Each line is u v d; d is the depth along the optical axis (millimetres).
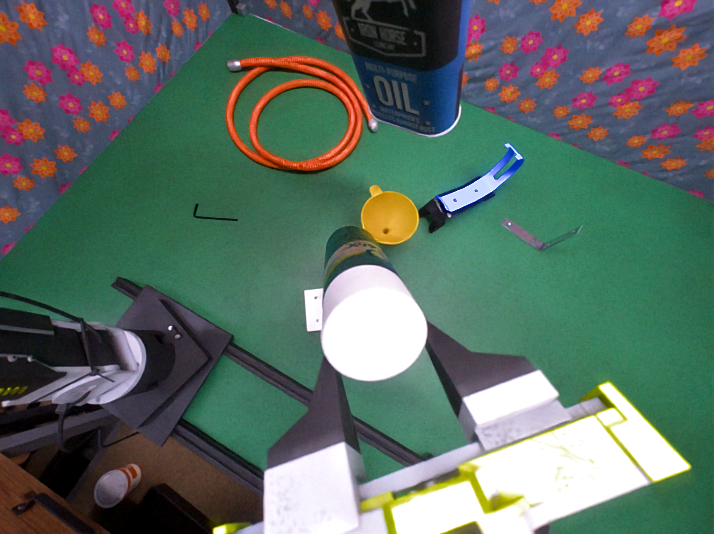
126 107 565
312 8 583
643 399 435
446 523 83
